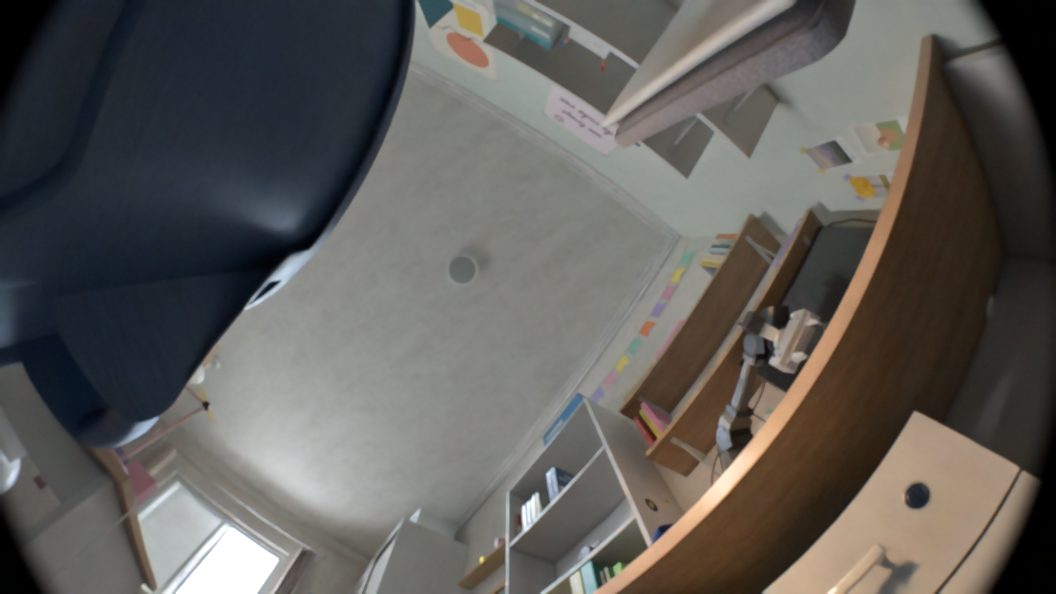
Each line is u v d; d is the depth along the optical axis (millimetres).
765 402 834
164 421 2300
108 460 316
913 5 159
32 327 73
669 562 310
